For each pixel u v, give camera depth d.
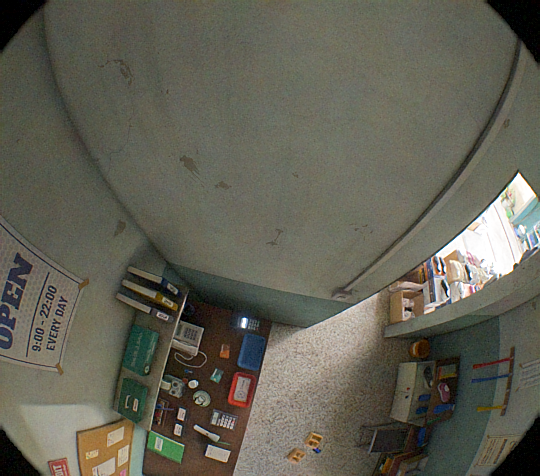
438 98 0.152
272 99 0.238
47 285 0.297
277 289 0.941
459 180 0.227
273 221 0.489
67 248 0.373
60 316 0.336
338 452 1.150
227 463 0.679
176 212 0.550
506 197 3.499
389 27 0.103
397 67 0.146
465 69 0.091
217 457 0.695
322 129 0.262
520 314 0.524
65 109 0.239
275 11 0.125
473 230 2.717
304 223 0.468
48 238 0.301
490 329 0.829
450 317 0.975
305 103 0.233
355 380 1.599
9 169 0.139
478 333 0.963
